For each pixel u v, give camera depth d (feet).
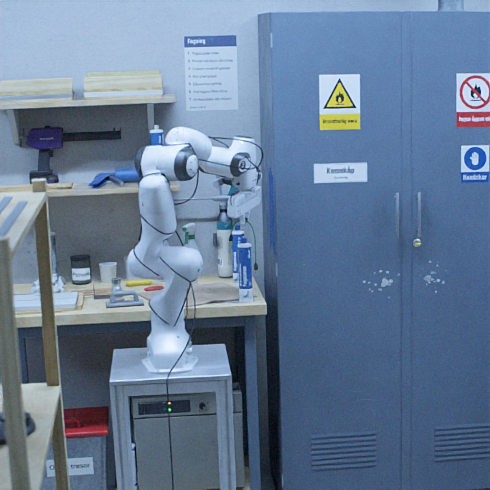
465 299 14.904
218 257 15.552
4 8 14.479
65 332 13.904
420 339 14.936
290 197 14.161
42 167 14.859
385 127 14.142
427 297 14.806
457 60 14.081
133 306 14.062
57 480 10.022
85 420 14.829
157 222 12.090
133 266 12.427
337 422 15.030
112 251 15.560
